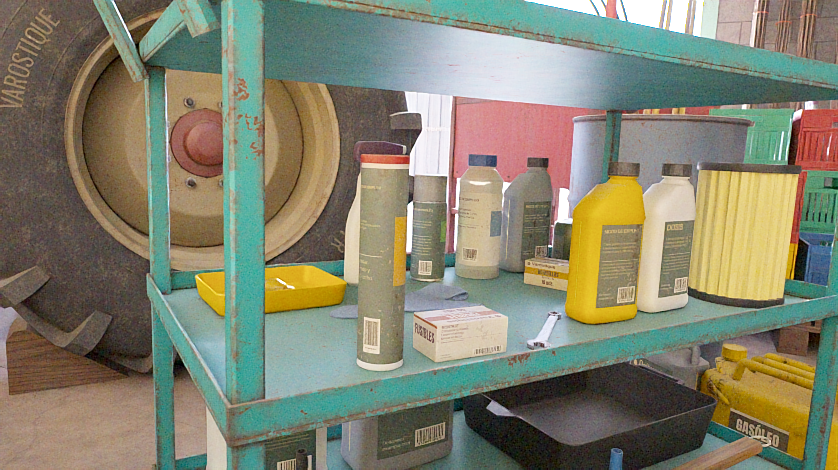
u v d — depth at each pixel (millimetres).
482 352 714
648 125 1850
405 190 637
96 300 1664
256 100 463
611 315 866
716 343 1993
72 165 1613
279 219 2095
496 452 1147
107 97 1805
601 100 1187
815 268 2297
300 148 2158
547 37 594
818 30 5140
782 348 2346
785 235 1001
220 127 1899
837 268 1007
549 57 687
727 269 1009
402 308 658
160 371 960
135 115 1808
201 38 645
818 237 2694
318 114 2025
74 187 1621
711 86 901
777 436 1325
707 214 1028
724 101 1119
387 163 619
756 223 983
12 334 1693
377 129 2027
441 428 1100
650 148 1855
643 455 1087
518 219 1199
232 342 484
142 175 1842
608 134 1417
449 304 934
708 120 1817
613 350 714
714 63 733
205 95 1908
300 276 1037
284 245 1949
